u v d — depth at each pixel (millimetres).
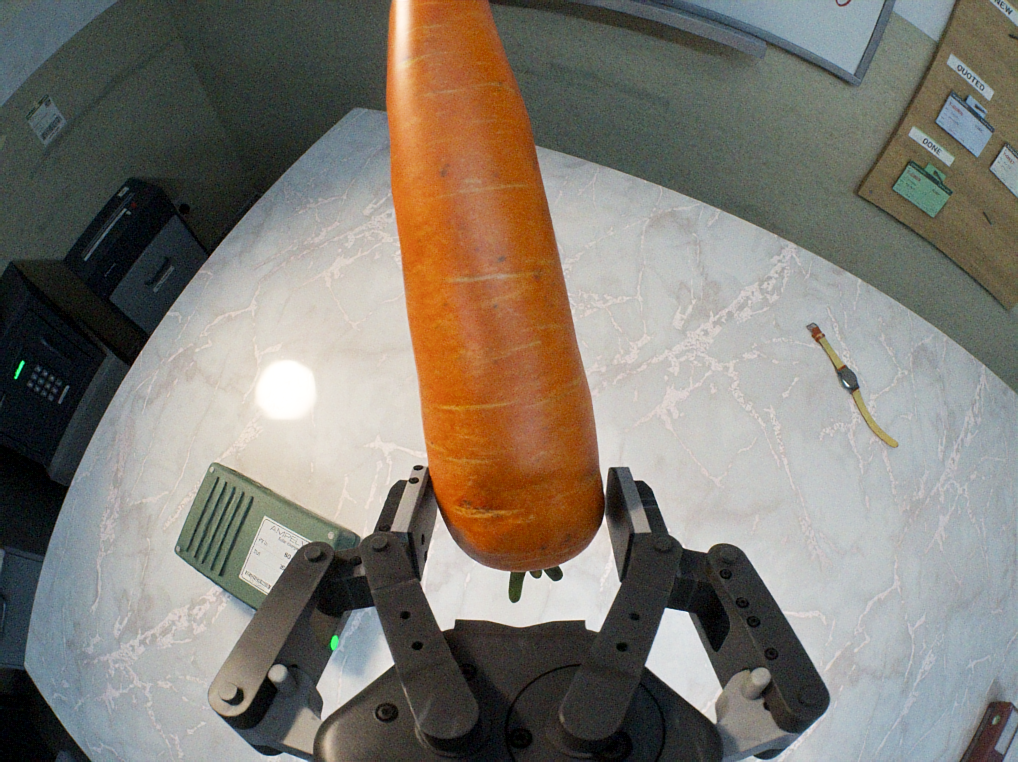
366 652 379
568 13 620
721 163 752
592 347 512
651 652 377
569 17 627
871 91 458
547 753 66
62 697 293
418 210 118
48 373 780
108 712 306
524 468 128
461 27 108
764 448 459
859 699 325
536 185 124
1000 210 410
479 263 117
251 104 1167
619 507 139
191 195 1367
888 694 319
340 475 453
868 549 402
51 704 279
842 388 487
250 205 1664
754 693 75
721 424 472
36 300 684
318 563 111
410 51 109
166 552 410
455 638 92
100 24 610
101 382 954
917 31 310
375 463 459
